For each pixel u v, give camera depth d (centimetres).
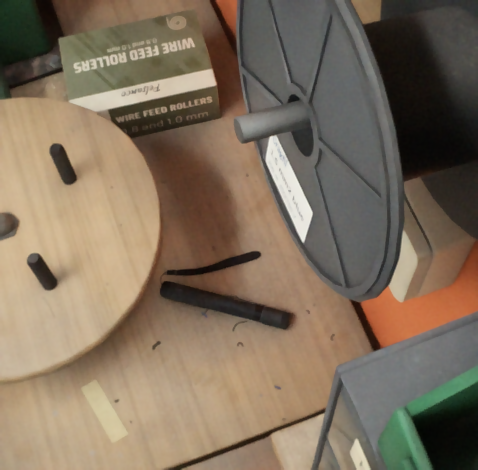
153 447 83.0
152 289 90.6
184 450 82.7
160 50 96.2
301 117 33.7
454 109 33.1
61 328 74.5
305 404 84.3
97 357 87.4
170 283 89.0
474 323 22.1
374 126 27.9
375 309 85.3
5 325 74.8
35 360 73.3
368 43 27.6
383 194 28.9
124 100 93.3
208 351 87.2
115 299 75.5
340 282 36.3
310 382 85.3
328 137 32.7
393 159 27.9
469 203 39.4
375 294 33.0
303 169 36.8
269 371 86.0
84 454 82.9
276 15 34.3
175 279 91.0
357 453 22.9
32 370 72.9
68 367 87.0
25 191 80.9
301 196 38.0
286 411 84.1
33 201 80.4
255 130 33.3
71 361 74.0
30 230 79.0
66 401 85.4
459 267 56.4
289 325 88.2
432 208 53.3
